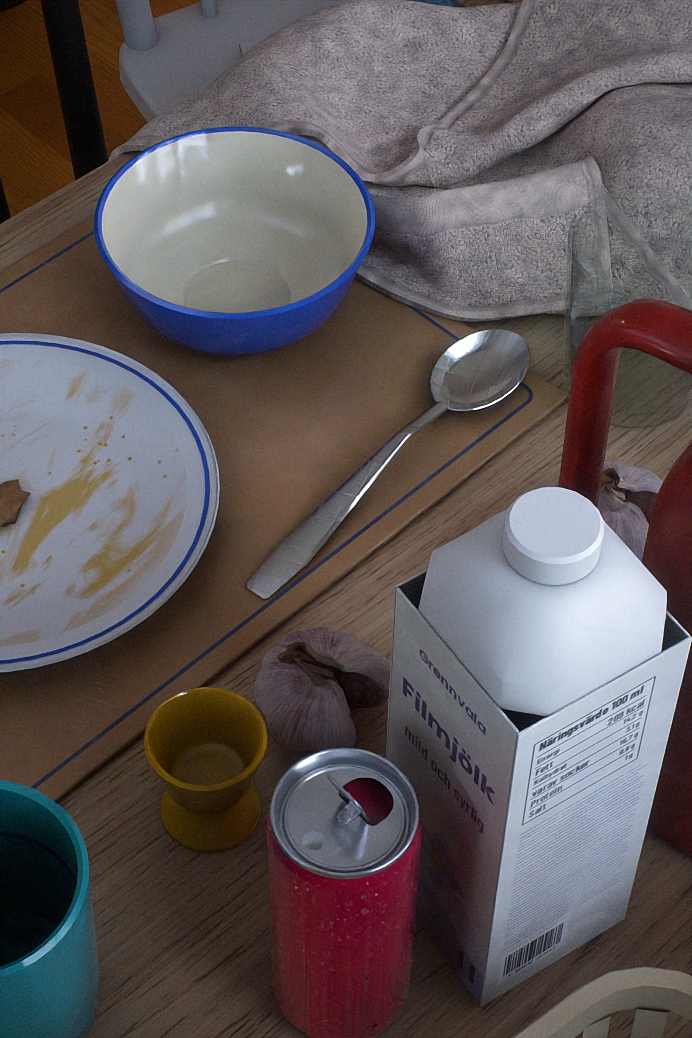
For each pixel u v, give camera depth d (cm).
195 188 104.7
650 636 66.9
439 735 71.9
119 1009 80.5
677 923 83.0
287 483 96.9
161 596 90.3
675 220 102.8
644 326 74.6
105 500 95.0
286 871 70.6
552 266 103.1
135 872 84.3
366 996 76.4
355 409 99.9
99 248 98.1
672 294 101.9
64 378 99.0
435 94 112.6
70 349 99.6
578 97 107.1
